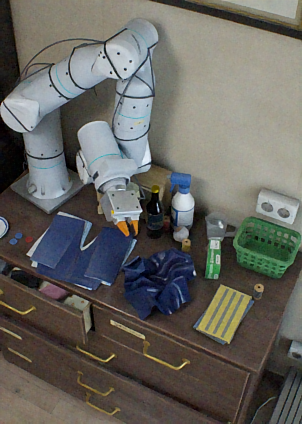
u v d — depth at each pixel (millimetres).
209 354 1483
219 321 1525
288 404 1998
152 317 1546
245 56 1412
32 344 1934
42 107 1528
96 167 1492
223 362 1468
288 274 1670
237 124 1561
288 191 1626
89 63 1380
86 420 2138
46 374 2131
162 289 1571
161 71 1567
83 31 1604
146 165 1662
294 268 1688
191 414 1698
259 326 1533
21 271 1763
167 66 1546
